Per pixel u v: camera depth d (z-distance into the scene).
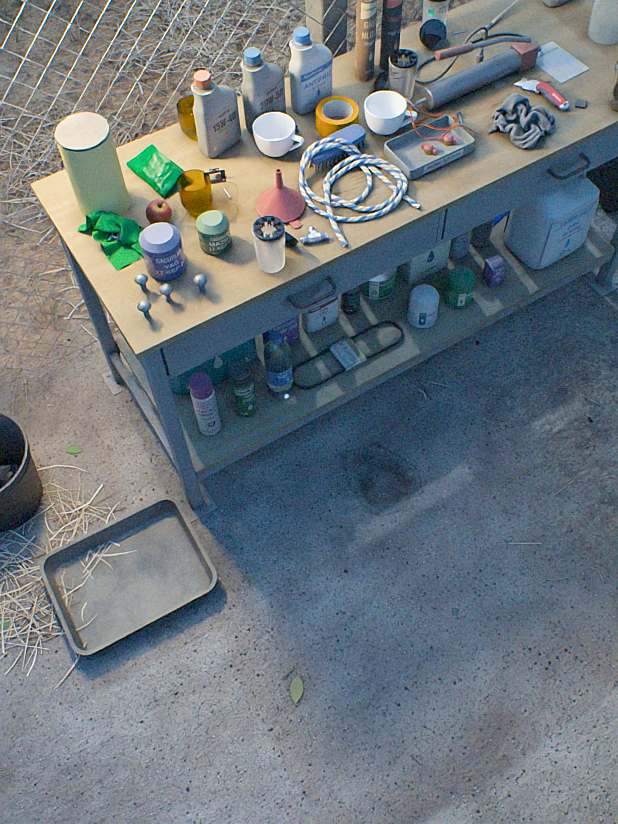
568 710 2.296
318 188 2.137
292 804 2.190
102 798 2.207
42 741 2.284
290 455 2.722
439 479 2.667
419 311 2.661
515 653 2.378
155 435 2.768
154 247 1.907
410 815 2.170
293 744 2.267
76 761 2.256
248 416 2.568
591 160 2.364
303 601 2.471
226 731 2.288
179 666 2.380
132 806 2.196
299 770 2.232
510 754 2.241
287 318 2.146
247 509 2.625
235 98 2.120
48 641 2.425
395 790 2.202
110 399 2.845
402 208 2.095
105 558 2.550
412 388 2.841
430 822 2.161
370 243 2.049
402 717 2.296
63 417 2.813
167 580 2.510
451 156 2.155
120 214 2.094
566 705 2.303
